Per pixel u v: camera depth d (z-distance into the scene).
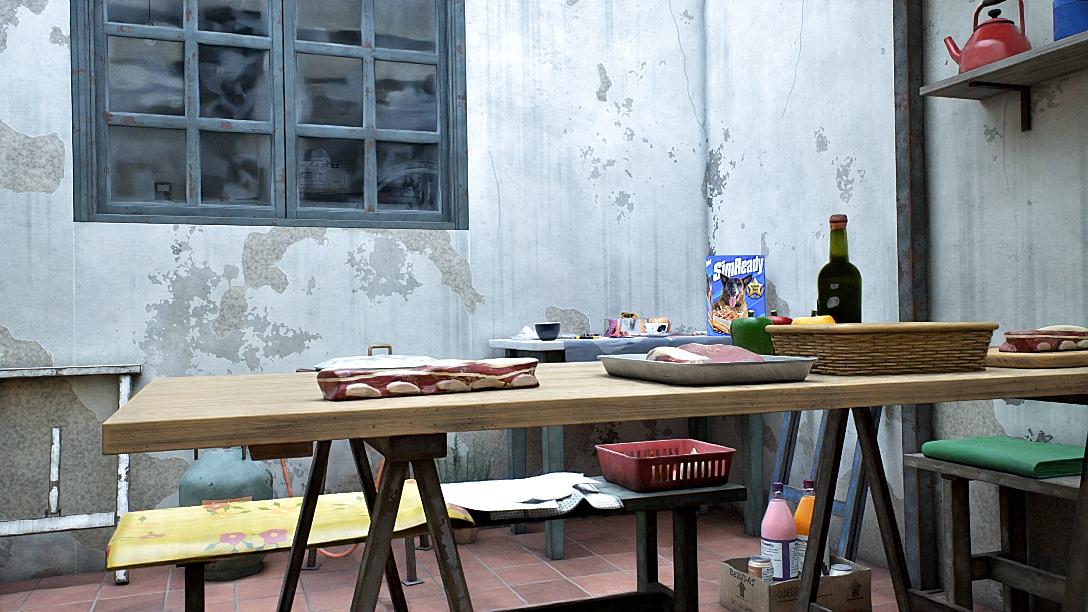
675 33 3.880
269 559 3.150
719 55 3.817
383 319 3.407
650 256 3.816
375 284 3.398
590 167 3.725
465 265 3.525
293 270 3.293
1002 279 2.464
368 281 3.389
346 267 3.361
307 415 0.883
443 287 3.492
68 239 3.038
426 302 3.467
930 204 2.705
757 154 3.557
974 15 2.378
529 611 1.936
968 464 2.226
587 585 2.769
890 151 2.861
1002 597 2.481
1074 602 1.339
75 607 2.668
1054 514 2.325
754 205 3.580
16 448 2.973
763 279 3.408
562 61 3.690
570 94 3.700
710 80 3.887
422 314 3.460
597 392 1.051
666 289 3.840
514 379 1.120
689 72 3.901
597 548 3.210
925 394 1.156
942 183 2.661
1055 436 2.318
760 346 1.618
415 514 1.692
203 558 1.547
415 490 1.868
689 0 3.908
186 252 3.166
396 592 1.563
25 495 2.979
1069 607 1.345
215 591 2.788
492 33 3.585
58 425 3.016
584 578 2.844
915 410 2.666
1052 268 2.320
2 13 2.986
